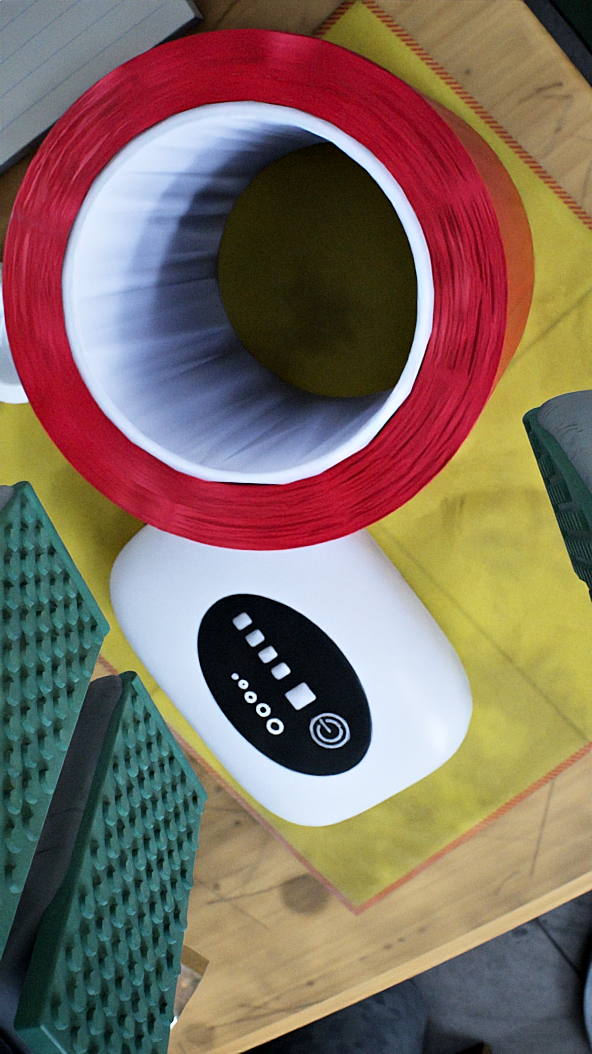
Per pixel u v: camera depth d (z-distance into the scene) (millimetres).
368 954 400
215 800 396
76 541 379
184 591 330
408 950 395
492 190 231
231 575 324
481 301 225
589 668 347
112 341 264
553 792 363
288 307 338
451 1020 1506
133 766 154
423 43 307
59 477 374
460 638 355
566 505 141
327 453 242
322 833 388
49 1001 112
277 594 322
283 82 222
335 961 405
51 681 139
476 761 366
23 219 244
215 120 232
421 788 374
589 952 1416
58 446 258
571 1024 1461
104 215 248
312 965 408
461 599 351
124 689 164
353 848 387
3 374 327
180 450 255
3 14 326
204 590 328
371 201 323
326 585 320
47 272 247
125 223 262
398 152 221
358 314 334
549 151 308
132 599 338
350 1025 1350
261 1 314
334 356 339
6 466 378
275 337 342
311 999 413
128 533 373
